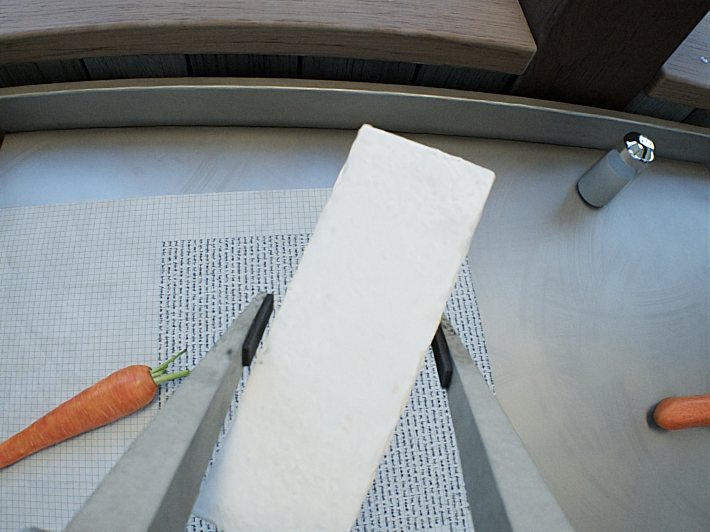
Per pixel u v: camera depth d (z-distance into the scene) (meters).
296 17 0.319
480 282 0.365
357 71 0.390
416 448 0.306
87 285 0.317
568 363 0.347
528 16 0.362
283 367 0.118
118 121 0.367
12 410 0.271
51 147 0.358
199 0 0.315
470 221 0.121
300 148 0.391
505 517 0.065
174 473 0.065
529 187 0.411
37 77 0.349
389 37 0.334
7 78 0.342
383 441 0.113
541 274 0.376
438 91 0.375
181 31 0.311
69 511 0.253
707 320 0.384
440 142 0.416
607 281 0.383
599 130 0.415
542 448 0.318
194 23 0.307
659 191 0.438
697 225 0.429
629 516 0.303
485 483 0.077
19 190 0.338
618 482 0.313
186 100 0.354
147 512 0.056
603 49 0.352
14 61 0.306
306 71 0.386
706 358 0.368
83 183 0.349
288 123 0.392
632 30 0.330
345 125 0.400
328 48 0.341
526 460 0.078
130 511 0.056
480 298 0.359
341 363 0.117
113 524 0.053
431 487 0.297
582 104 0.420
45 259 0.319
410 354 0.116
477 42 0.340
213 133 0.386
